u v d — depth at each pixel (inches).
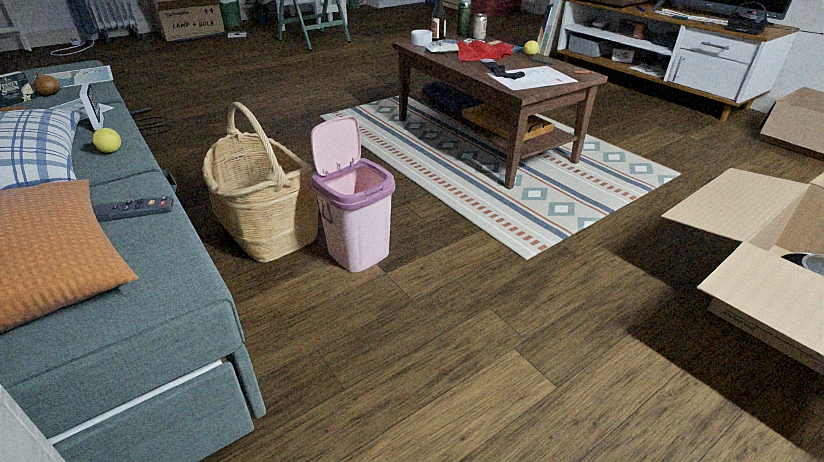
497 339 51.02
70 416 29.64
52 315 30.70
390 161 83.49
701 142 91.15
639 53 121.83
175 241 37.18
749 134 94.27
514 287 57.69
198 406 34.93
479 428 42.60
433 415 43.62
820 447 41.33
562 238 65.40
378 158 84.97
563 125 96.65
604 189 76.36
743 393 45.73
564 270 60.32
